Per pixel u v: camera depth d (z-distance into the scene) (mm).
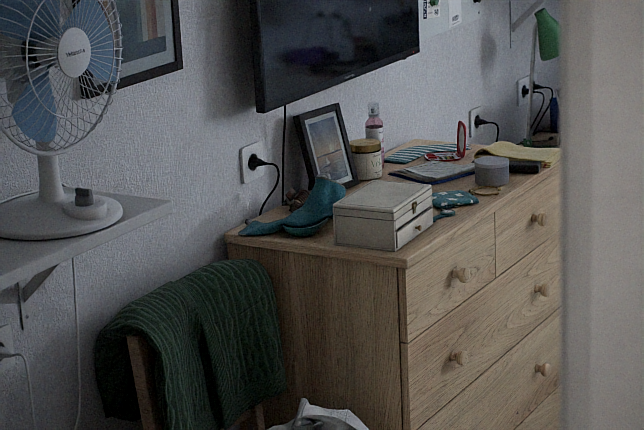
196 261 3059
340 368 3049
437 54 3940
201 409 2887
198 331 2871
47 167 2363
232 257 3118
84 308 2755
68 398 2744
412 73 3824
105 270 2797
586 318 967
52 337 2684
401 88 3780
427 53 3887
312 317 3050
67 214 2341
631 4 889
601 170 930
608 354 964
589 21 908
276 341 3011
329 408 3094
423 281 2975
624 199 927
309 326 3061
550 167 3488
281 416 3170
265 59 3039
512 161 3473
